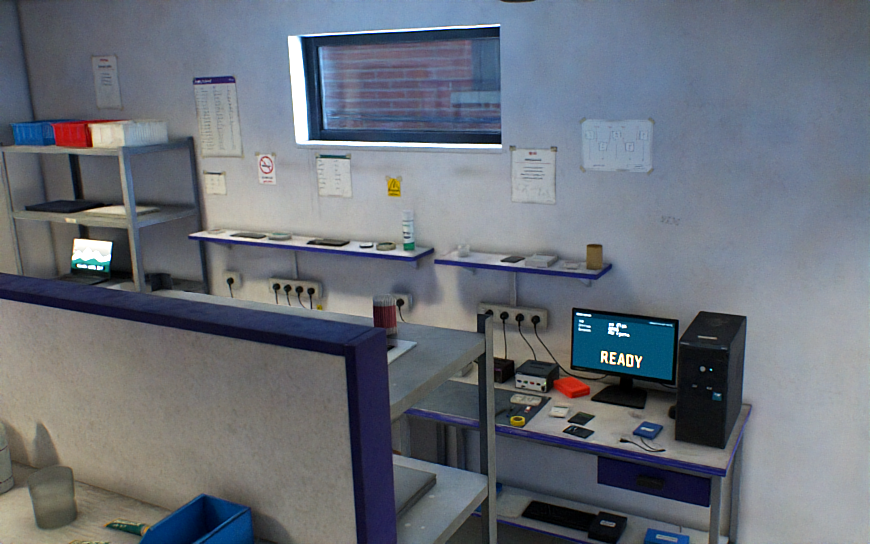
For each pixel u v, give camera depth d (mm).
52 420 1573
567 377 3604
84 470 1561
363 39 3958
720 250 3263
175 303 1415
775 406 3303
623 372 3393
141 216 4346
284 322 1291
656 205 3343
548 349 3731
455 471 1772
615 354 3397
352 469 1230
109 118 4737
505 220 3683
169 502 1461
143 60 4505
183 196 4600
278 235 4144
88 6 4608
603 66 3315
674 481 2982
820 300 3129
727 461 2890
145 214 4402
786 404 3281
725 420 2942
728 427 3004
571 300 3621
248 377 1294
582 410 3344
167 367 1379
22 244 5054
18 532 1407
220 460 1370
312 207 4185
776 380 3277
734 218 3209
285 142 4171
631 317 3340
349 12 3817
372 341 1213
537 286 3684
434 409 3396
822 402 3213
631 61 3257
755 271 3218
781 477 3359
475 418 3298
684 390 2988
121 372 1440
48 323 1508
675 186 3289
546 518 3642
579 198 3493
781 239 3145
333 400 1220
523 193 3609
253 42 4120
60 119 4746
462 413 3349
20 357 1575
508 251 3712
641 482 3009
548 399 3458
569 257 3578
